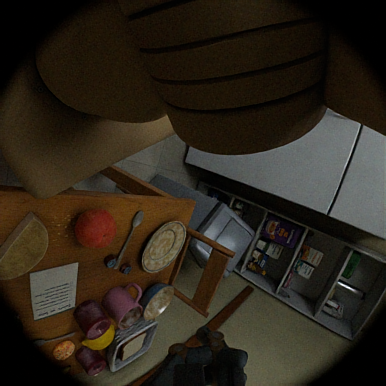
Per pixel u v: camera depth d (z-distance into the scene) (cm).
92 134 18.8
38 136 15.3
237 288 149.7
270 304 141.3
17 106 13.1
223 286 146.3
